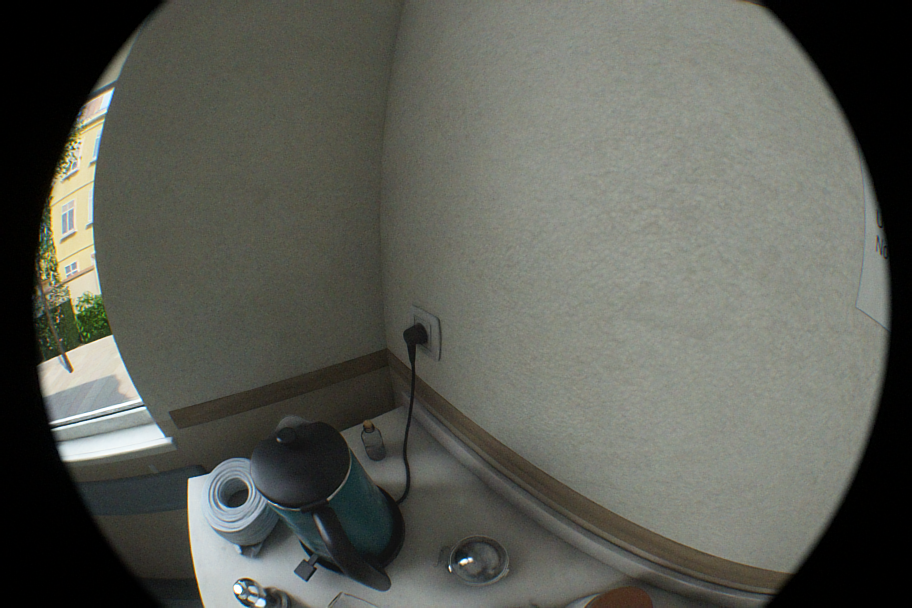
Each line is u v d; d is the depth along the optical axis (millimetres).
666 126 107
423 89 296
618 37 92
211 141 192
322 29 209
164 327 209
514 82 189
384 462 393
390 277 491
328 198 392
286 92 246
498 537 260
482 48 196
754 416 83
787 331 63
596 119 148
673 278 140
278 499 126
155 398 188
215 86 140
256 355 365
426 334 408
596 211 177
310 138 322
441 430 434
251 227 306
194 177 195
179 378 238
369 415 603
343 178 397
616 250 172
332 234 421
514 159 223
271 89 224
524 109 194
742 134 59
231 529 133
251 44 136
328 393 502
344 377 517
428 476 374
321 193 379
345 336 502
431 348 408
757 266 82
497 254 271
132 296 144
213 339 293
